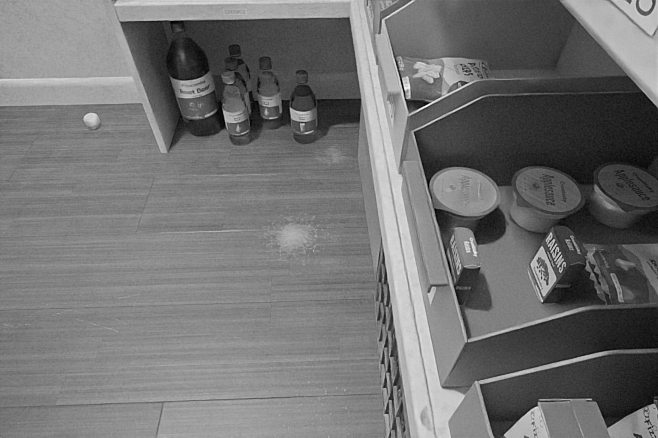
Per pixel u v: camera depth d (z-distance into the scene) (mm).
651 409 252
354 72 1315
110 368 795
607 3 109
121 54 1247
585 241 477
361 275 928
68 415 741
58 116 1310
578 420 242
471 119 456
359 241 990
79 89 1312
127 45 961
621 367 272
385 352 717
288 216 1041
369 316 864
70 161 1174
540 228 472
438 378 381
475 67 652
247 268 941
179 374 787
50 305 882
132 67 1001
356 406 750
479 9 638
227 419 736
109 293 900
